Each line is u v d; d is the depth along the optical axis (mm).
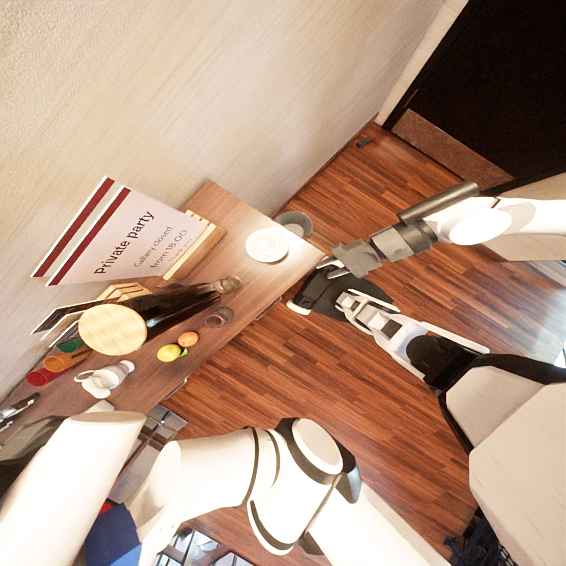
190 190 499
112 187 223
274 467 213
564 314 1329
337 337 1468
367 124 1183
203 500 163
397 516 206
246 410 1620
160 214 287
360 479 228
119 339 254
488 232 246
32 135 223
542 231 262
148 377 600
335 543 186
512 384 231
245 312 546
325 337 1475
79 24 187
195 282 543
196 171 460
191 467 169
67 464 126
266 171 725
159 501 156
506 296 1338
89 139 264
